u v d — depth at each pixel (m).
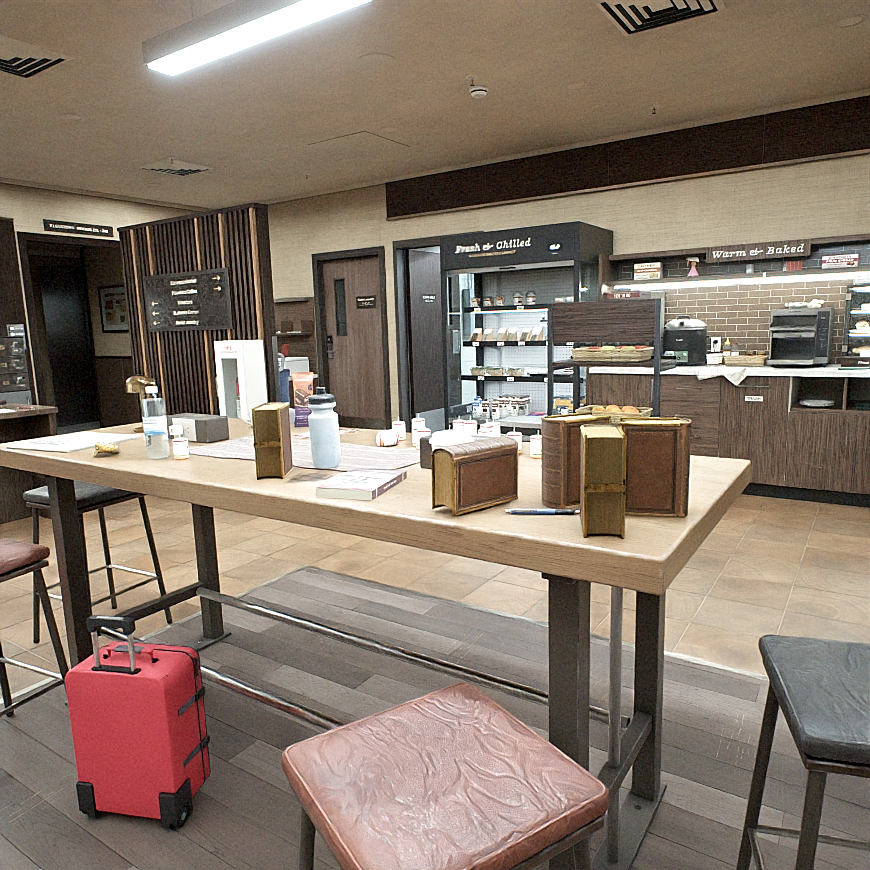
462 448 1.221
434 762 0.941
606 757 1.948
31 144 5.169
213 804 1.804
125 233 5.396
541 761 0.935
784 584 3.153
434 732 1.018
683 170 5.164
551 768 0.921
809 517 4.173
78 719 1.709
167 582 3.413
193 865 1.600
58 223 6.658
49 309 9.103
